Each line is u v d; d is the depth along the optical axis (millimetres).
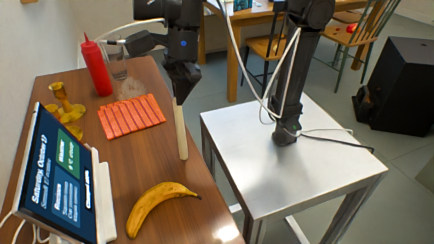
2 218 503
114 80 906
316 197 599
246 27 2895
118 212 514
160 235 478
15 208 310
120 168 601
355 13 2602
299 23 493
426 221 1364
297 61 547
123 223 496
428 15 3665
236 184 622
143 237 475
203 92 2312
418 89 1638
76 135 674
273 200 587
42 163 399
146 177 581
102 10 2538
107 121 726
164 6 396
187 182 571
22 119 738
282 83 607
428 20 3669
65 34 1767
